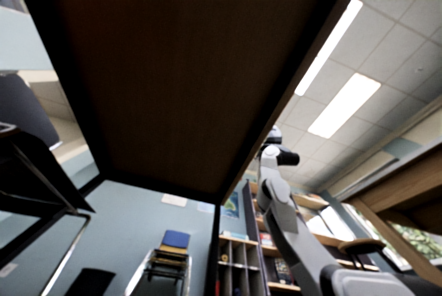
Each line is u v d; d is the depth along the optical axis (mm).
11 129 229
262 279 1326
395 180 791
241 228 2088
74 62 410
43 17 327
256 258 1517
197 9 320
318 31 301
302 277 363
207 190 784
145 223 1720
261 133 520
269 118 479
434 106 2116
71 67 415
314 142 2752
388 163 2463
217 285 1254
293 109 2360
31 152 290
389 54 1805
